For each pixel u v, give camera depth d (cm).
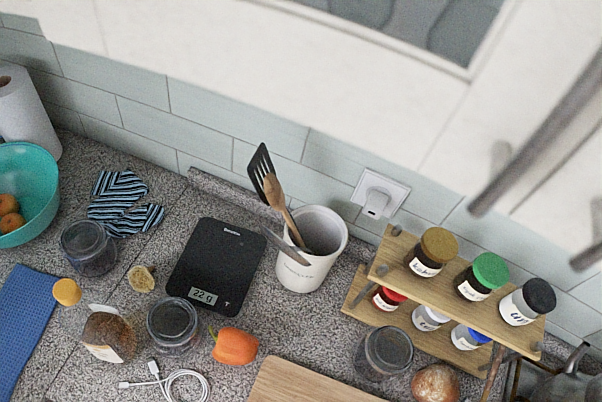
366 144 23.7
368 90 20.4
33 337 73.0
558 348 75.5
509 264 66.3
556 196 19.7
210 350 75.0
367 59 18.8
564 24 12.2
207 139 76.6
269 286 81.2
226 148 76.5
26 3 27.8
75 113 88.2
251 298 79.9
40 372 71.0
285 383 71.7
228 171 82.8
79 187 88.6
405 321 78.3
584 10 11.2
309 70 21.0
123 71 69.3
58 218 84.8
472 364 75.4
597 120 14.8
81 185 88.9
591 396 55.2
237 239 82.7
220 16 20.2
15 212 82.3
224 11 19.8
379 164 62.3
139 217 84.7
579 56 13.0
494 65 15.7
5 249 80.9
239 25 20.3
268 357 73.5
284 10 18.7
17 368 70.4
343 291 81.9
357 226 79.0
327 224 73.3
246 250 81.7
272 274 82.4
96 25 24.3
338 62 19.7
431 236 57.6
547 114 13.3
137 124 82.1
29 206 85.0
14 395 68.9
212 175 85.8
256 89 23.9
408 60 17.8
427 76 18.0
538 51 14.0
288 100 23.5
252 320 78.0
